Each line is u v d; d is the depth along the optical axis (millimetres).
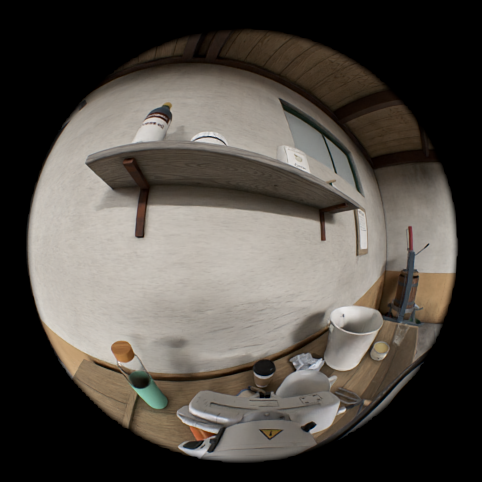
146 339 258
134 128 230
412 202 753
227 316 355
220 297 349
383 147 856
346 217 626
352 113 565
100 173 145
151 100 227
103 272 222
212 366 327
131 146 132
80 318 150
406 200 876
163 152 167
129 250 260
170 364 275
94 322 182
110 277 232
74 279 162
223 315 350
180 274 311
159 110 167
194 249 326
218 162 225
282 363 357
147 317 269
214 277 344
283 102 525
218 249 350
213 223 346
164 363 268
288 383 201
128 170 170
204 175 272
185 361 296
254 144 399
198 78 290
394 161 840
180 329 302
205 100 322
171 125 285
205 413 57
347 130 887
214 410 66
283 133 460
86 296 183
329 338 327
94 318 186
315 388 167
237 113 376
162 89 232
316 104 689
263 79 466
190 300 318
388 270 1326
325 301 533
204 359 320
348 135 965
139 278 269
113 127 184
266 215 406
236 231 369
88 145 141
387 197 1270
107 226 231
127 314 244
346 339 247
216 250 348
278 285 421
